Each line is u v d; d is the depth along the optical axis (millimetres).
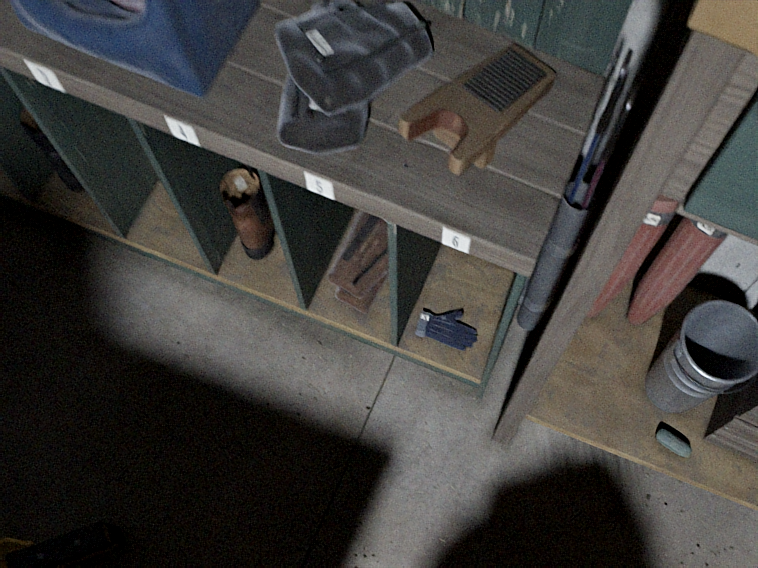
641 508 1169
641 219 516
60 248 1168
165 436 1114
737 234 496
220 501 1099
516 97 709
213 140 725
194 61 684
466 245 732
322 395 1156
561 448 1179
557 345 756
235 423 1130
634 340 1047
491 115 691
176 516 1087
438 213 718
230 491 1105
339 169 718
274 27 750
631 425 1015
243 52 739
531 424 1183
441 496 1138
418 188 722
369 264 1062
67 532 1065
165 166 852
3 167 1013
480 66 721
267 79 736
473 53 769
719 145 447
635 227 527
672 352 886
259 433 1131
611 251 566
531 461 1168
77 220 1100
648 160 460
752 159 414
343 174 717
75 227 1173
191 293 1174
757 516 1187
